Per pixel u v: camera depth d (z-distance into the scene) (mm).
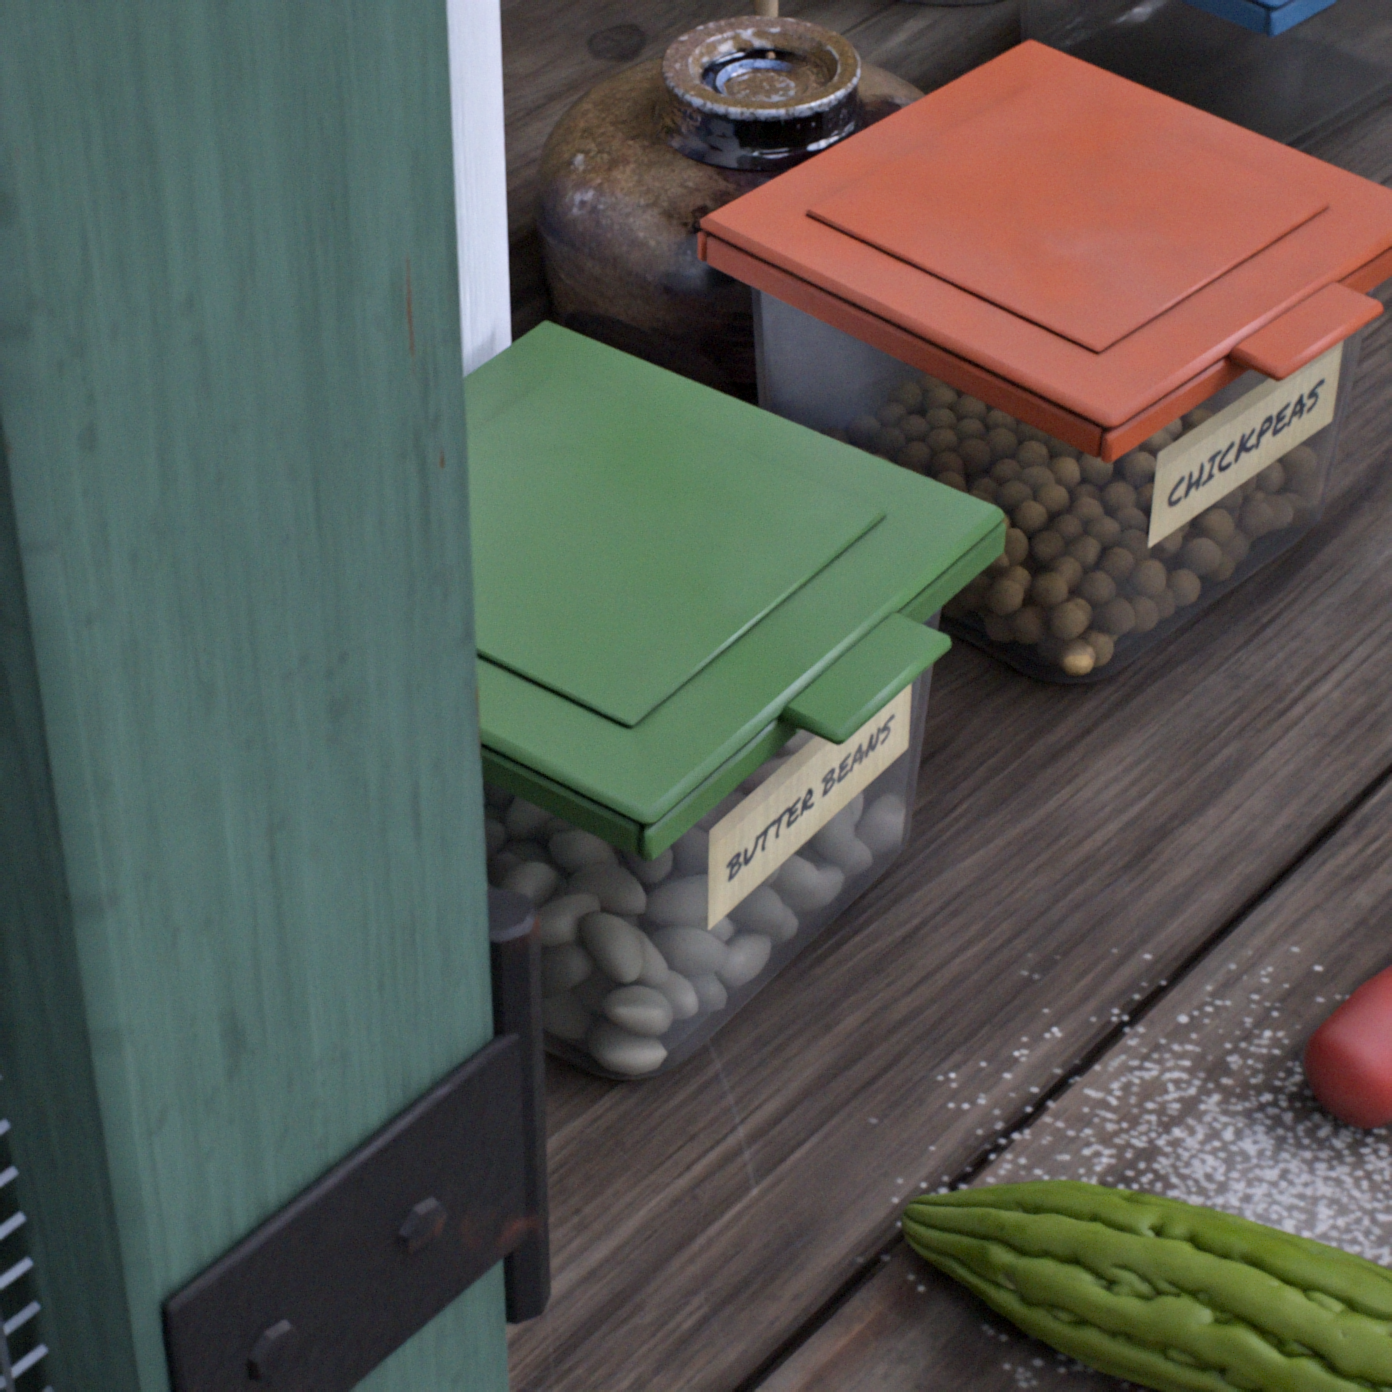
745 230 792
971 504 704
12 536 275
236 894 313
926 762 778
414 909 337
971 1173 686
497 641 668
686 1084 698
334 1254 348
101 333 270
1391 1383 590
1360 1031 672
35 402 267
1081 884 744
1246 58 1046
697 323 880
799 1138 686
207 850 307
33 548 276
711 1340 645
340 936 329
